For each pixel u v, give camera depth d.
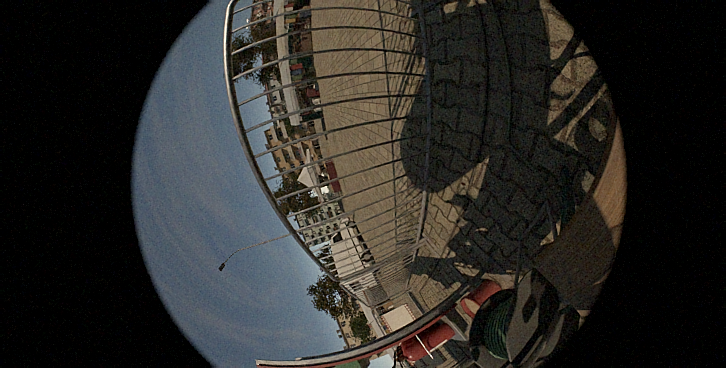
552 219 0.249
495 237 0.651
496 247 0.649
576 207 0.182
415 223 1.629
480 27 0.283
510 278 0.520
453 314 0.505
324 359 0.301
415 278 2.222
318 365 0.255
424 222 1.431
